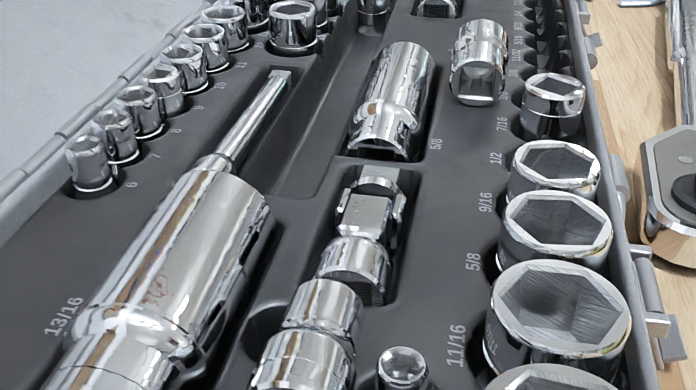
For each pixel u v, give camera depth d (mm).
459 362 129
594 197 162
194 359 123
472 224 164
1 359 130
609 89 266
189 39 232
